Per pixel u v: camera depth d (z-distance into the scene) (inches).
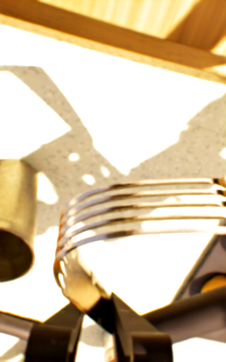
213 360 25.24
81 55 13.74
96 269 20.26
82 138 15.68
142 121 15.27
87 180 16.91
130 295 21.51
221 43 17.41
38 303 21.78
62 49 13.62
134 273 20.48
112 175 16.77
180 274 20.56
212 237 19.01
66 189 17.18
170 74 14.22
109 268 20.23
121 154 16.15
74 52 13.68
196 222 18.43
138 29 16.99
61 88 14.43
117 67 14.01
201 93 14.64
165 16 16.71
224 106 14.97
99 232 18.73
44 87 14.41
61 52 13.68
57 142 15.77
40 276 20.50
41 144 15.82
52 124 15.29
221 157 16.32
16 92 14.51
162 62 14.70
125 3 16.39
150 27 16.95
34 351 7.53
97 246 19.28
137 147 15.96
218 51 17.61
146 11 16.58
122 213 18.05
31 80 14.25
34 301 21.67
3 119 15.15
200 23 16.91
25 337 21.71
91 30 33.41
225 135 15.71
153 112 15.06
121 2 16.37
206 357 25.05
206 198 17.59
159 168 16.59
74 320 8.76
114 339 9.58
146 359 7.61
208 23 16.92
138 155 16.19
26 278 20.56
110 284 20.92
